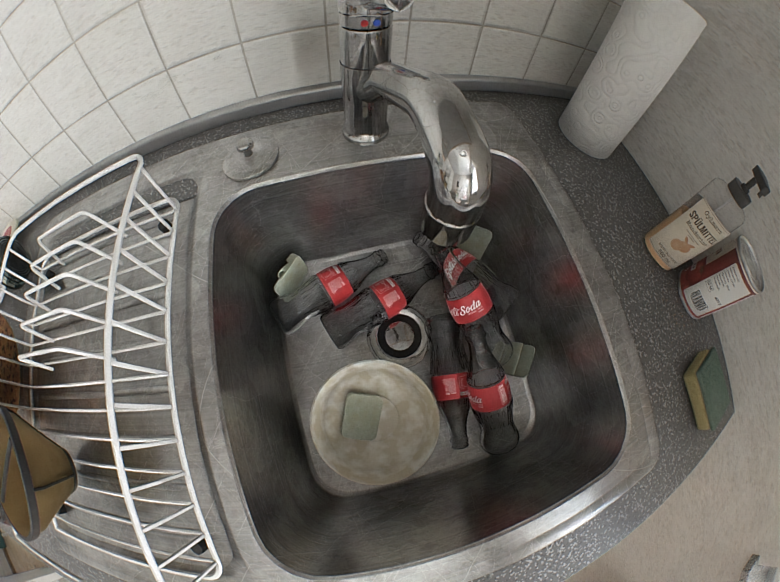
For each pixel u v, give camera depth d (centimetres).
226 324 23.1
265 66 26.1
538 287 33.0
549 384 32.9
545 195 29.1
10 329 11.9
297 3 20.2
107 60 14.2
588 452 22.7
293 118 30.7
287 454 26.4
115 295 20.5
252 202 27.7
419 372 37.3
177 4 14.1
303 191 29.2
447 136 8.7
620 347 22.9
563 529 15.9
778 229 14.1
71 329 17.9
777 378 13.9
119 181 25.1
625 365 22.2
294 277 38.4
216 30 19.2
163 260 22.7
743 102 13.9
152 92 21.5
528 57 32.8
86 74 13.5
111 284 12.6
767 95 9.9
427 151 9.4
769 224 15.4
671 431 19.7
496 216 38.8
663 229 25.2
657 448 18.7
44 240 20.3
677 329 24.6
